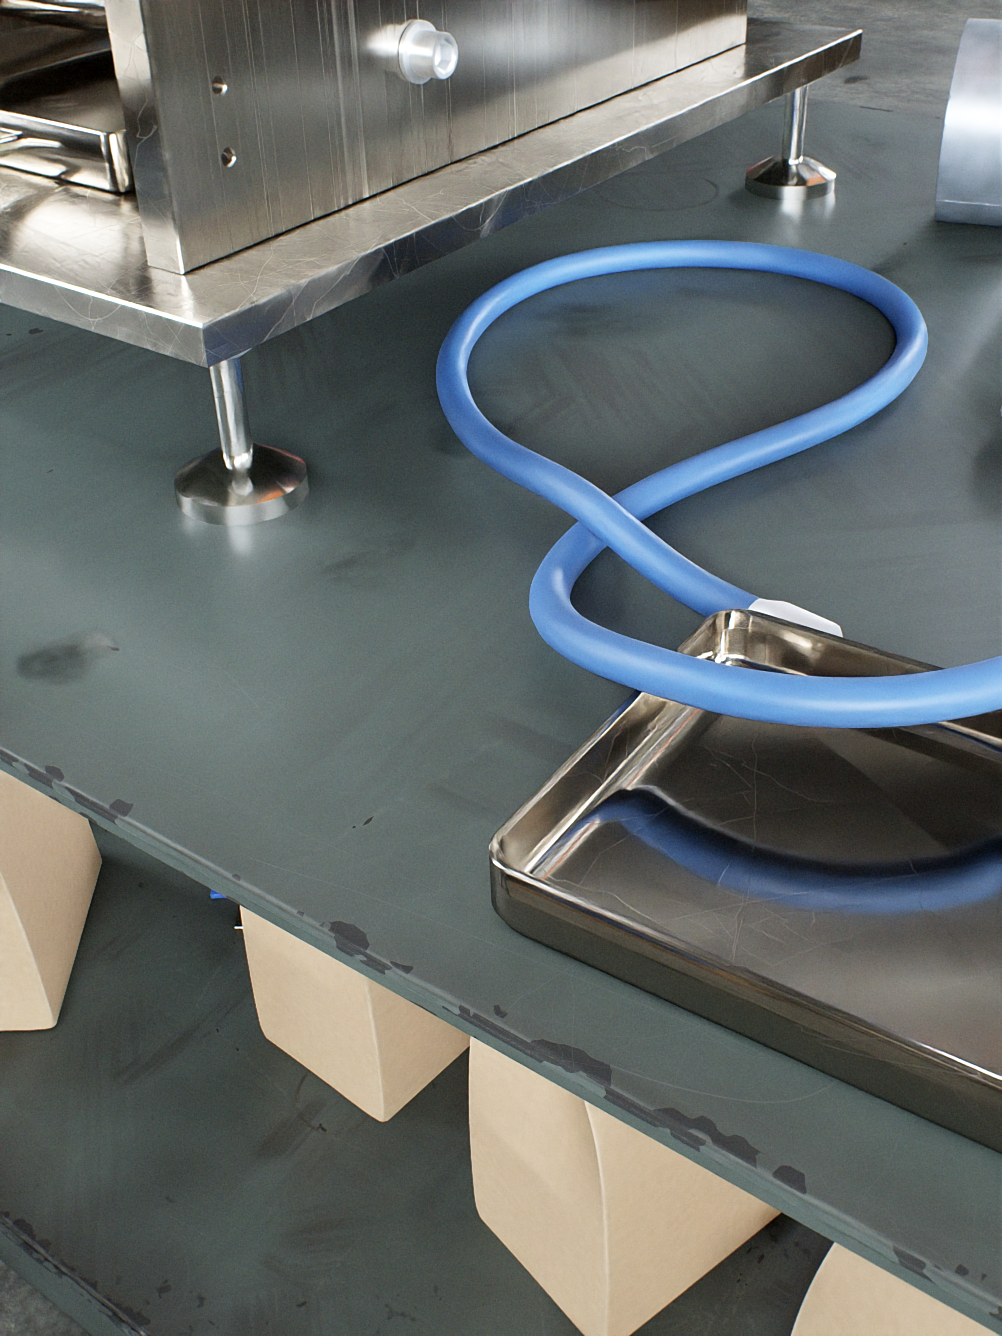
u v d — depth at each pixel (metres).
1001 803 0.431
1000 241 0.822
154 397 0.686
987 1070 0.352
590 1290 0.740
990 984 0.374
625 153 0.706
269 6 0.556
